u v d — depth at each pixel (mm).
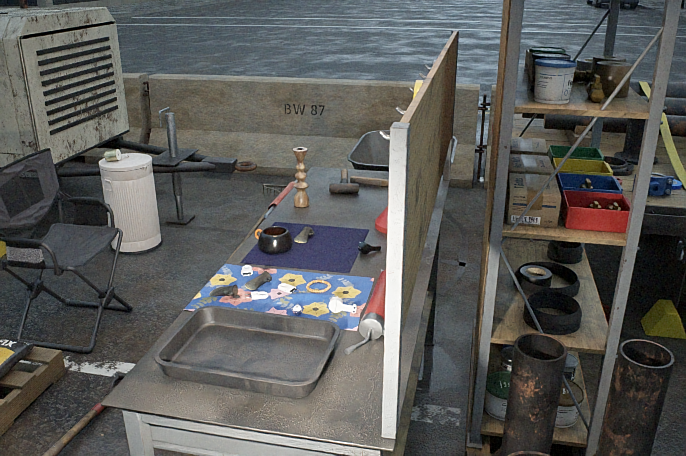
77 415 2638
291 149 5648
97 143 4693
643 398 1767
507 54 1810
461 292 3643
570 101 1935
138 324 3320
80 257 3056
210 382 1433
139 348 3111
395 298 1151
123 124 5019
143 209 4063
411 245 1297
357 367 1505
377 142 4561
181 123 5874
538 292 2332
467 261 4022
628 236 1932
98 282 3760
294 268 1997
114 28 4774
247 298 1816
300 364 1508
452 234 4424
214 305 1778
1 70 3890
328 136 5611
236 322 1664
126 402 1381
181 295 3614
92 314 3413
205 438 1453
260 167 5667
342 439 1275
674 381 2844
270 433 1352
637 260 4027
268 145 5696
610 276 3821
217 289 1840
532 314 2113
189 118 5842
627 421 1813
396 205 1083
